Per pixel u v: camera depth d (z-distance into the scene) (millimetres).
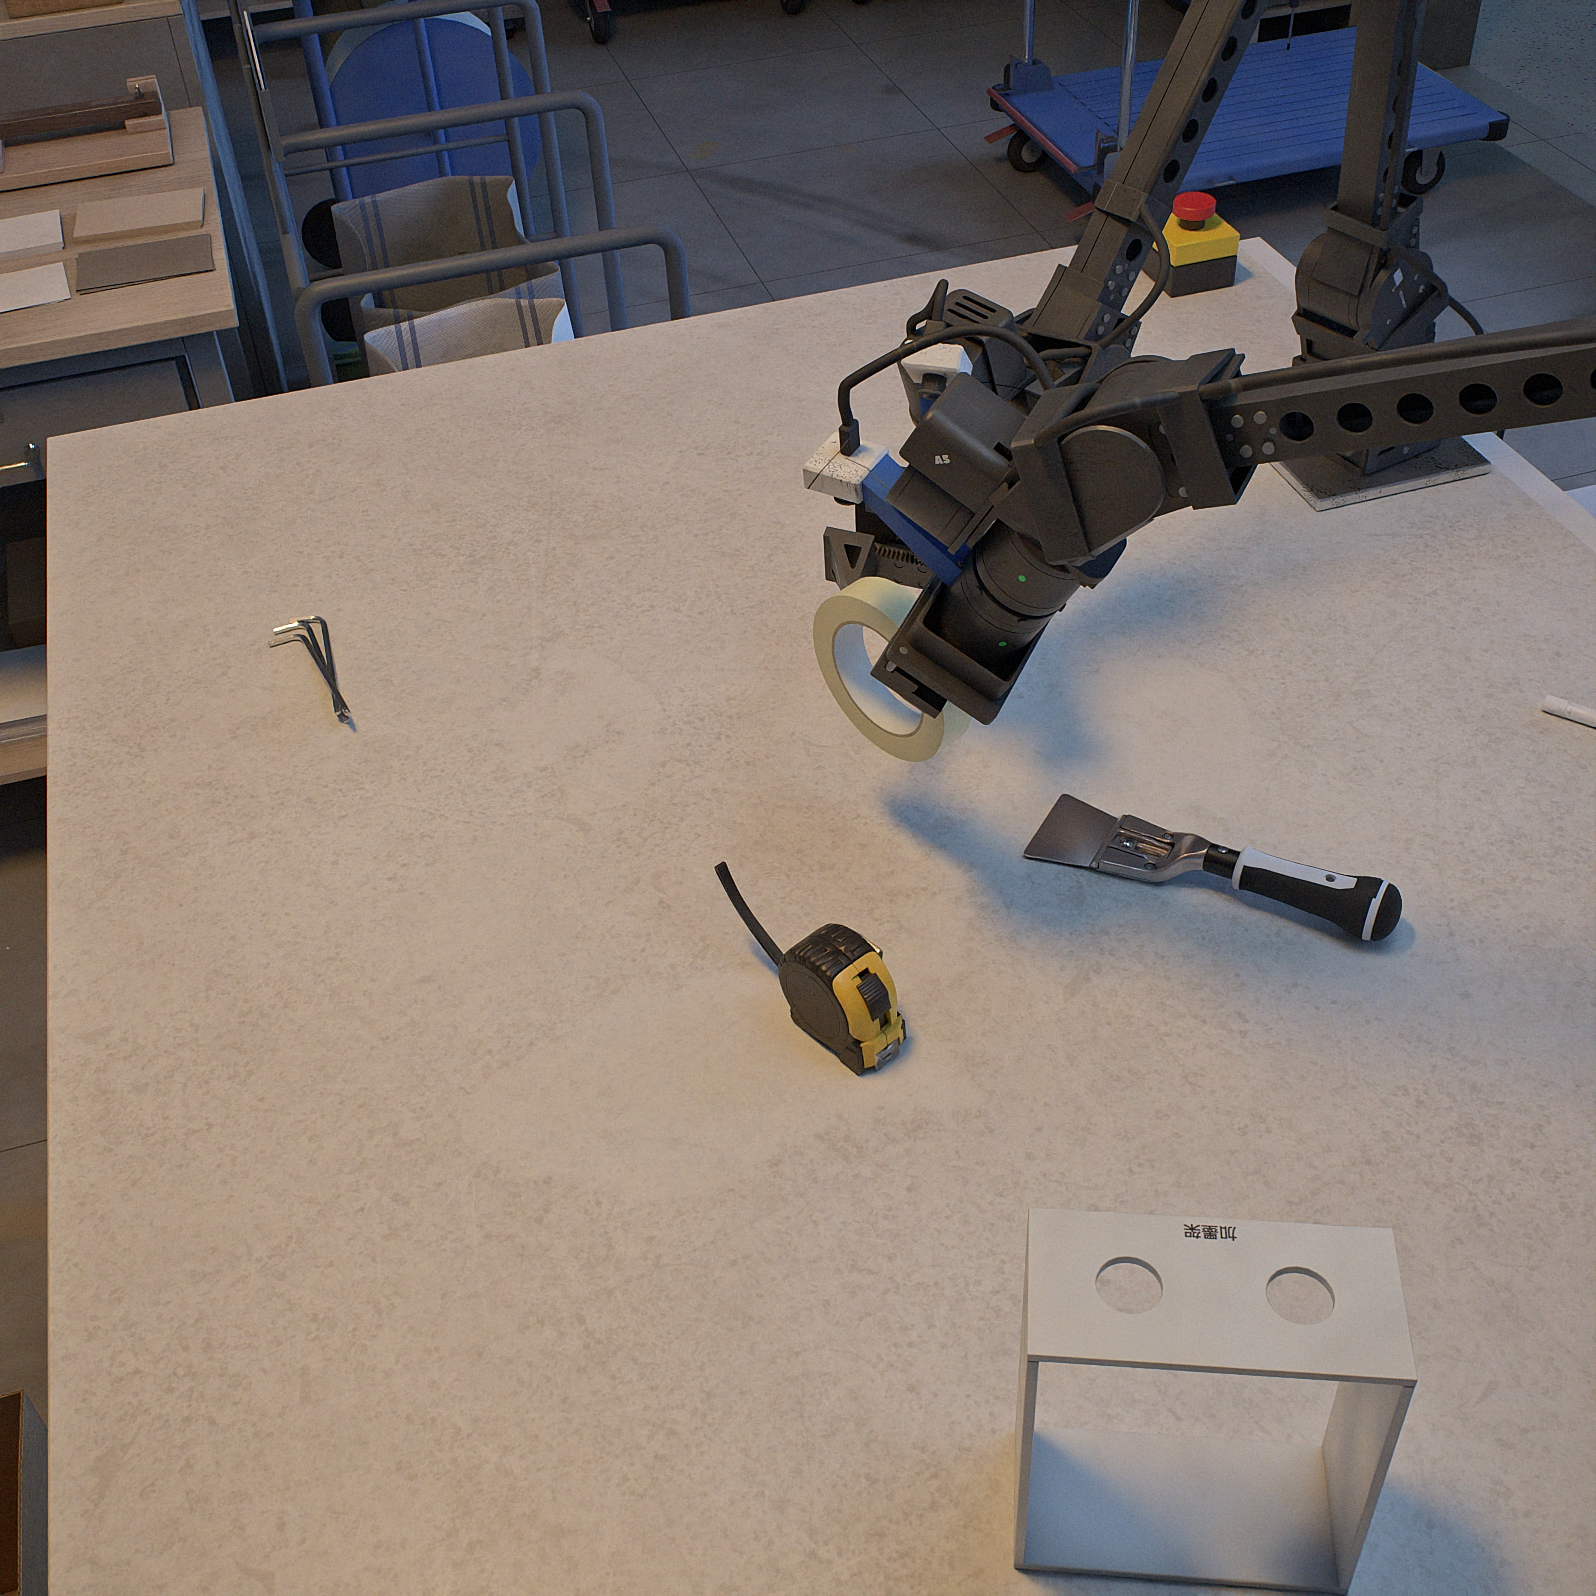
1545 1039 1063
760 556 1474
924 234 3855
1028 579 954
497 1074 1081
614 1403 917
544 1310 959
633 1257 981
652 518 1523
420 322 2538
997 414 945
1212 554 1446
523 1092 1070
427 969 1148
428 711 1343
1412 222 1384
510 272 2990
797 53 4683
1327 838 1198
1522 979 1099
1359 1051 1063
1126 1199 994
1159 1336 729
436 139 3409
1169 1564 838
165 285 2065
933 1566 847
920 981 1121
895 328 1752
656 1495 880
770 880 1193
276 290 3803
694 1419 909
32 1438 1555
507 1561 859
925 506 955
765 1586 844
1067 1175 1008
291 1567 862
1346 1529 812
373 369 2505
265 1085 1083
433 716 1339
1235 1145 1018
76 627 1445
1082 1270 754
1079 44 4636
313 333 2053
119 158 2296
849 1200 1002
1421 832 1198
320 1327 958
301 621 1430
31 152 2324
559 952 1154
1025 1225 985
